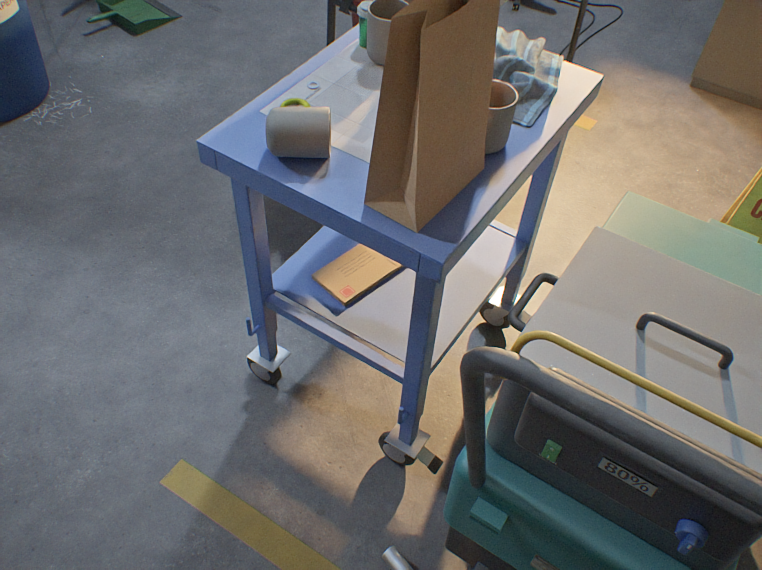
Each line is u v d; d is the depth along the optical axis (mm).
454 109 1050
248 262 1499
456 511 1301
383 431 1796
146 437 1754
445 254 1101
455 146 1112
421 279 1210
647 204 1535
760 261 1442
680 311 1112
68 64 2729
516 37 1471
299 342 1958
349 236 1176
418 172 1048
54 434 1749
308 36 2955
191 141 2484
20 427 1757
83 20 2927
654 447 671
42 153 2400
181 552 1583
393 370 1478
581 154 2551
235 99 2653
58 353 1897
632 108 2743
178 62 2783
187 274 2095
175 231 2204
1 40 2312
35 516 1620
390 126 1040
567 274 1150
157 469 1702
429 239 1120
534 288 1190
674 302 1123
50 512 1627
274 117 1170
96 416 1784
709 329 1092
